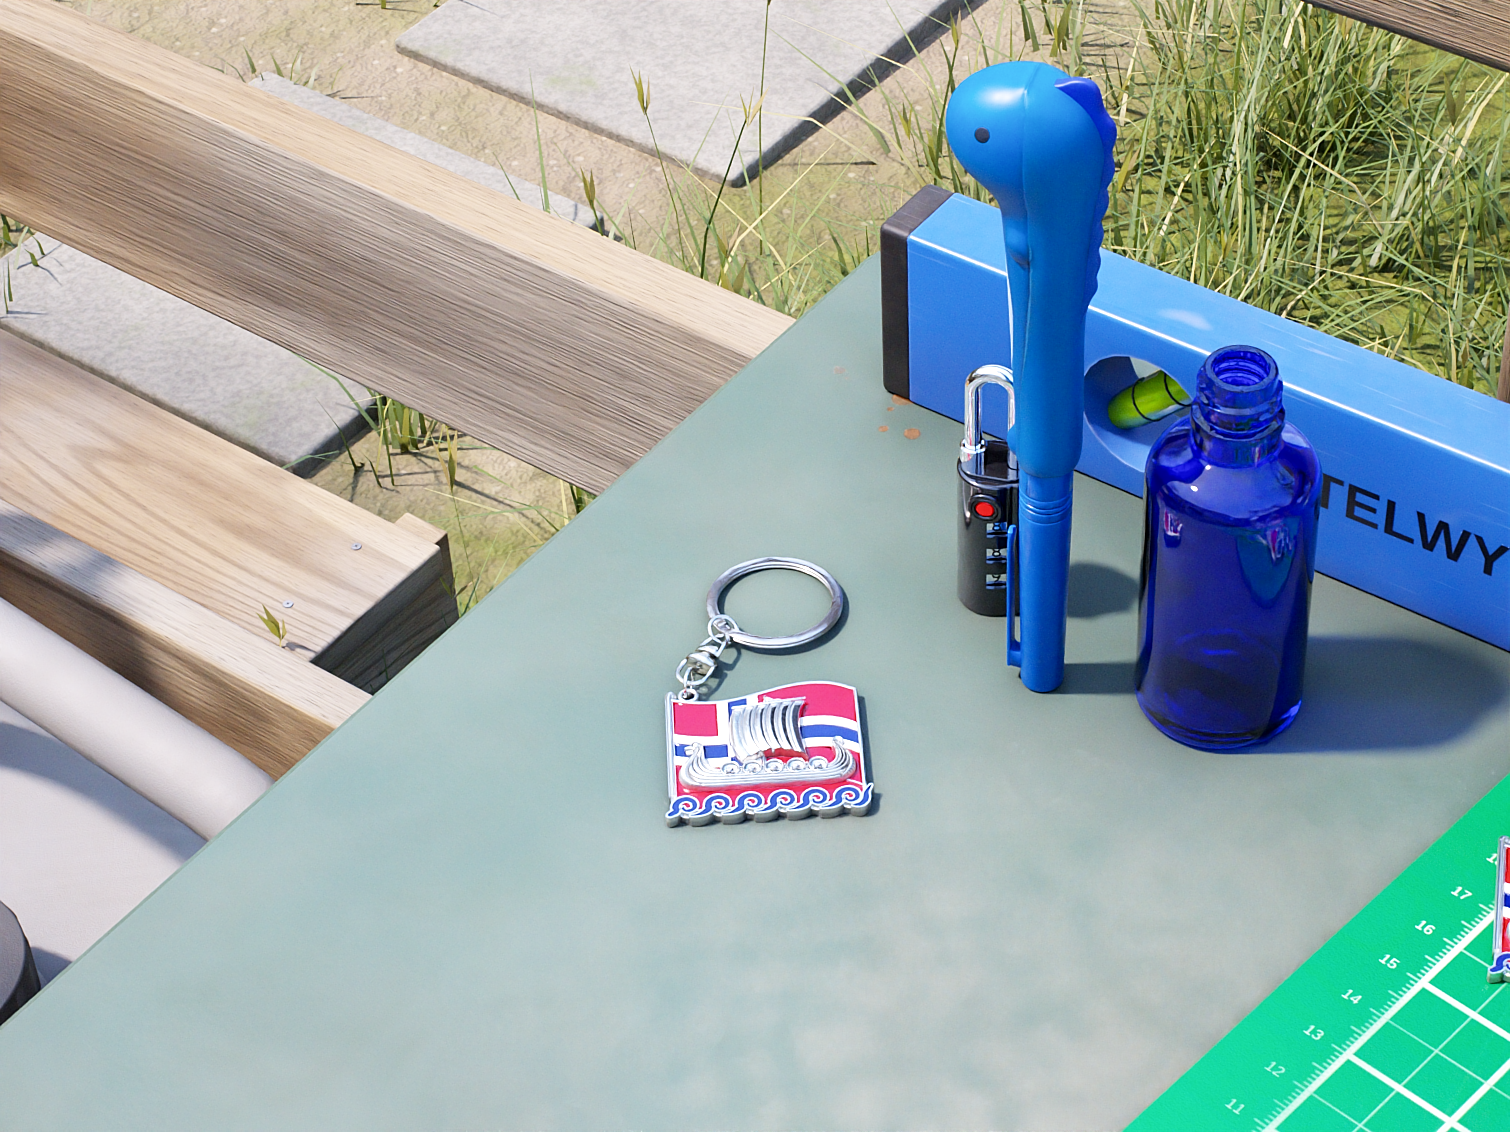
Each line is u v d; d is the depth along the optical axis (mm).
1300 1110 680
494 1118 691
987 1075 694
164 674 1331
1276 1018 697
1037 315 695
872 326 873
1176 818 744
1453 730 760
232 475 2488
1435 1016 696
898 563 807
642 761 763
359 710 781
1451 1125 675
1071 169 668
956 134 672
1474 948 709
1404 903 718
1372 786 748
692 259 2705
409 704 779
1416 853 733
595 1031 707
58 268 2925
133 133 1122
